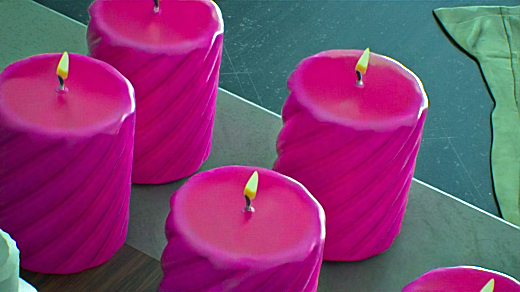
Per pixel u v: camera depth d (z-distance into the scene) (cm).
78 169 72.2
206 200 68.4
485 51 253.9
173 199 68.4
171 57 77.7
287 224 67.7
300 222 68.0
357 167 76.0
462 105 242.2
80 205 73.6
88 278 76.4
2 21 93.4
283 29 253.0
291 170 77.9
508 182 227.3
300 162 76.9
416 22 259.5
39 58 75.4
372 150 75.1
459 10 262.7
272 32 251.9
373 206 78.0
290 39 250.9
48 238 74.7
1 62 90.1
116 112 72.7
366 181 76.4
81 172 72.3
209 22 79.9
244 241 66.5
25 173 72.5
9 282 49.9
